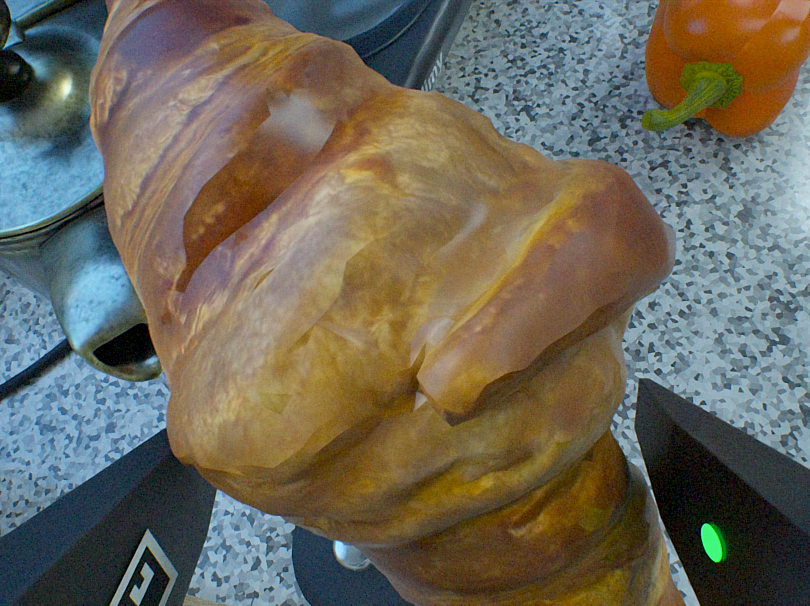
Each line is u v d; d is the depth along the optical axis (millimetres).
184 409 81
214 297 79
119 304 139
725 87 293
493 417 72
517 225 77
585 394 80
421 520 79
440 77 373
